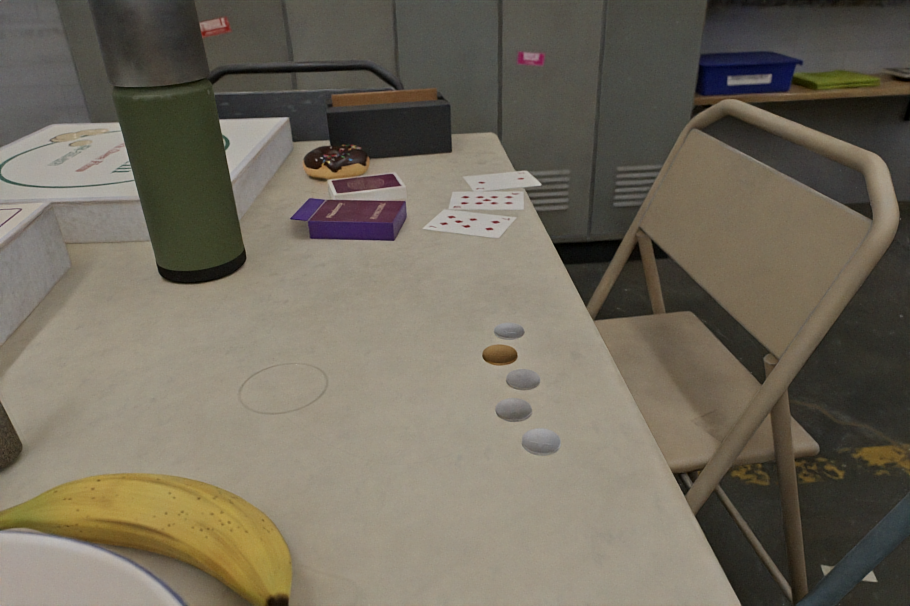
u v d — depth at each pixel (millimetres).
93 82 1948
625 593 322
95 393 481
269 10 1893
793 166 2723
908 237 2498
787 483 834
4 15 2256
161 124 562
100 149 885
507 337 528
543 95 2062
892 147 2717
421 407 455
